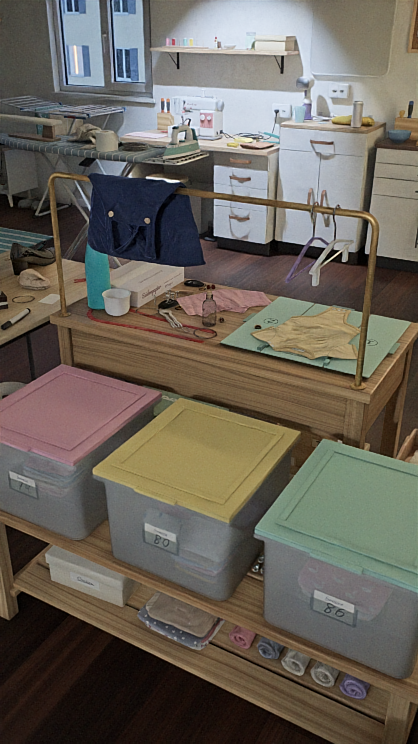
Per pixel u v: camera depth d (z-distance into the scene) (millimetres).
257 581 1588
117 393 1850
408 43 4467
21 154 6179
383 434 2146
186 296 2161
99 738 1681
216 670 1713
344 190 4622
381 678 1360
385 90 4644
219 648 1772
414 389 3235
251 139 4894
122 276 2210
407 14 4407
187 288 2260
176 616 1791
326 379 1697
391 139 4432
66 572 1937
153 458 1579
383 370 1740
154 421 1723
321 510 1415
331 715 1606
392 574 1255
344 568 1277
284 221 4925
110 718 1727
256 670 1714
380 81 4638
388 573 1257
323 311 2040
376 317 2016
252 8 4864
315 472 1525
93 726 1709
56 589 1952
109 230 1802
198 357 1843
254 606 1522
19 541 2301
